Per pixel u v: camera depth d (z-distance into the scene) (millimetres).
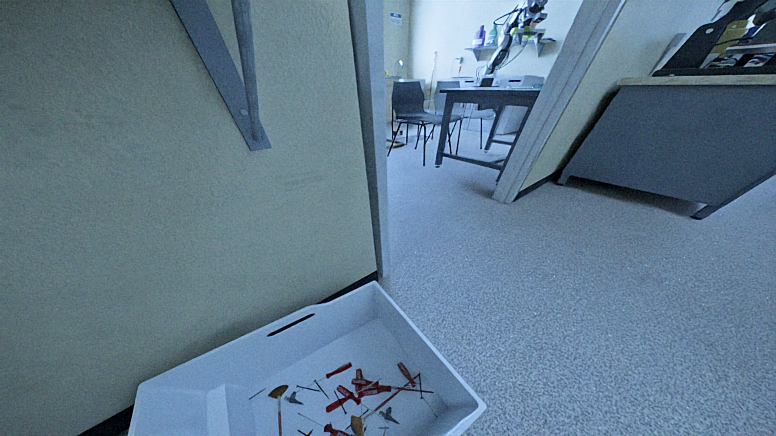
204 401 424
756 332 634
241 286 429
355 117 361
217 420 406
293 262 478
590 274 831
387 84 3565
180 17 195
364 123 408
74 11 166
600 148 1272
